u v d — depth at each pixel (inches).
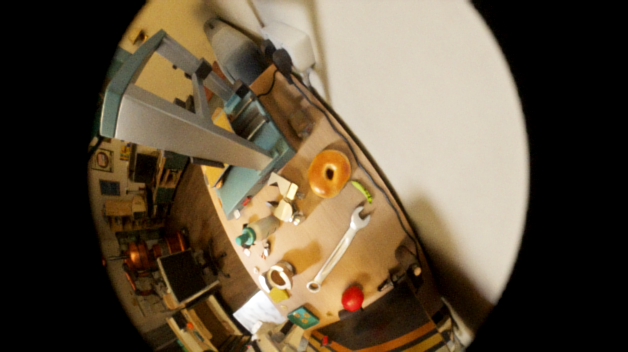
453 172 3.50
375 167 13.81
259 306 16.34
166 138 3.01
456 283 4.49
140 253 20.28
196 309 35.86
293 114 13.59
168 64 25.79
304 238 12.93
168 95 36.27
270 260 13.59
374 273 10.91
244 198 12.83
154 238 65.12
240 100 13.54
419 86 3.23
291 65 9.53
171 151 3.53
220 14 20.06
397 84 4.23
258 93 15.82
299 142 13.85
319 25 5.15
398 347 3.45
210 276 54.76
